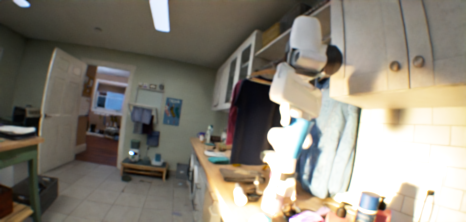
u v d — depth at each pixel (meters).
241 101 1.301
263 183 1.086
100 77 5.772
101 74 5.785
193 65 3.651
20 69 2.207
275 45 1.341
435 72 0.315
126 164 2.753
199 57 3.210
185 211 2.101
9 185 0.976
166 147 3.427
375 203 0.412
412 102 0.502
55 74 1.952
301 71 0.409
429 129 0.501
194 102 3.653
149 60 3.318
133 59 3.196
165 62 3.438
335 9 0.690
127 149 3.136
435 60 0.319
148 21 1.960
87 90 3.358
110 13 1.734
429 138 0.496
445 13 0.279
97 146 4.143
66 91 2.313
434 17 0.310
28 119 2.016
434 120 0.486
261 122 1.354
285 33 1.143
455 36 0.262
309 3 1.351
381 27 0.483
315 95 0.456
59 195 1.502
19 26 1.727
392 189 0.602
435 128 0.479
